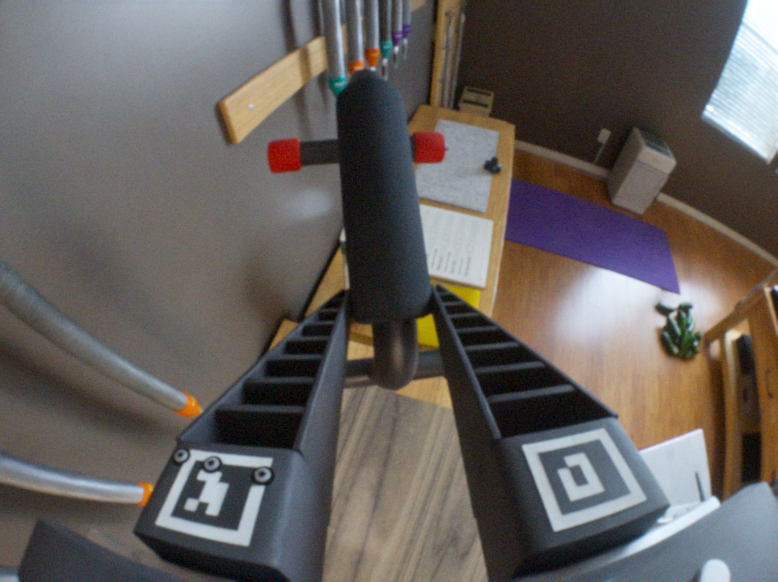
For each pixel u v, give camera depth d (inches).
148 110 8.76
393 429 19.78
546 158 92.47
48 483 5.04
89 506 8.36
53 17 3.43
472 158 39.37
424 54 43.00
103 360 7.55
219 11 9.42
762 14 22.03
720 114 54.12
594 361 57.57
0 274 3.82
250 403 3.03
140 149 9.13
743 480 33.49
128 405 11.14
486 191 35.97
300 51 15.43
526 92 78.30
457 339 3.54
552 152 90.58
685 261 71.96
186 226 12.89
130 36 6.46
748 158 55.93
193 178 12.38
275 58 14.35
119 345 10.38
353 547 15.76
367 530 16.37
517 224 75.87
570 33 59.17
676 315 62.66
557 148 89.05
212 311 16.35
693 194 77.36
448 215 33.76
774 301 36.99
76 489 6.14
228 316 17.96
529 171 88.16
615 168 80.57
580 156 87.83
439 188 36.04
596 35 56.40
